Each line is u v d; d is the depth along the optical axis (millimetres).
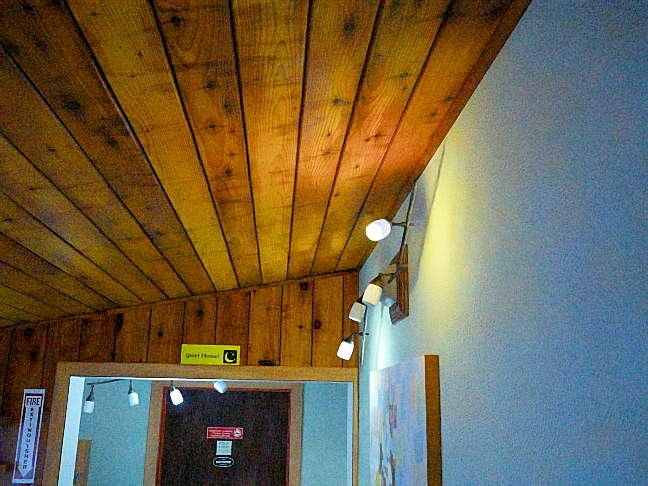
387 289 2223
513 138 1228
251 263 2942
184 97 1314
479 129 1446
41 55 1081
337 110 1511
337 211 2361
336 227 2589
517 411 1158
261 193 1999
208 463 4554
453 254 1624
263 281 3423
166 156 1588
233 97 1352
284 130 1565
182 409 4632
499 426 1248
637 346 778
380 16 1159
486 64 1377
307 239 2692
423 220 1984
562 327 985
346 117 1560
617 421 818
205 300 3460
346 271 3547
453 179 1647
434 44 1299
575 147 963
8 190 1612
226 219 2199
